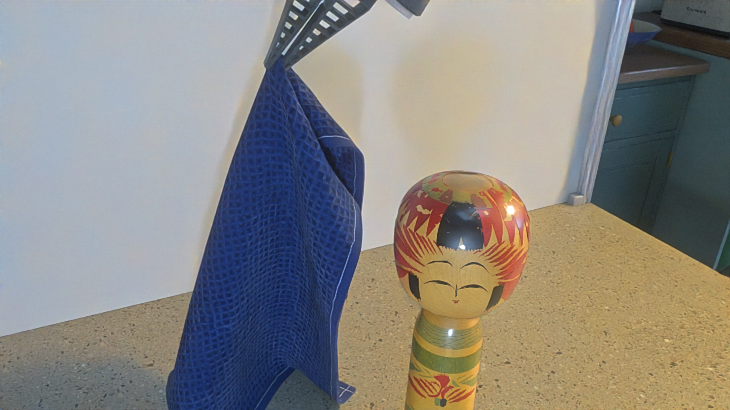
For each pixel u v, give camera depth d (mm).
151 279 758
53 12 588
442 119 872
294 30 469
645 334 750
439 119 869
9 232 653
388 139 841
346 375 665
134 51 638
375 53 776
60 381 638
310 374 623
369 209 877
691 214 1781
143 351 686
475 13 823
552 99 960
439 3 790
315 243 504
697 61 1596
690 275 878
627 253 928
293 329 620
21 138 621
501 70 886
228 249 520
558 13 893
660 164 1704
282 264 573
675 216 1829
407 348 710
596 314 784
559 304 801
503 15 847
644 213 1767
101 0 604
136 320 735
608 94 988
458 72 851
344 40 748
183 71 671
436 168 905
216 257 523
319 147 488
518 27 868
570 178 1061
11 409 600
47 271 691
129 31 628
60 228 678
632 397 651
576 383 668
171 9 639
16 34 581
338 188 497
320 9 471
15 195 641
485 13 831
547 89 946
